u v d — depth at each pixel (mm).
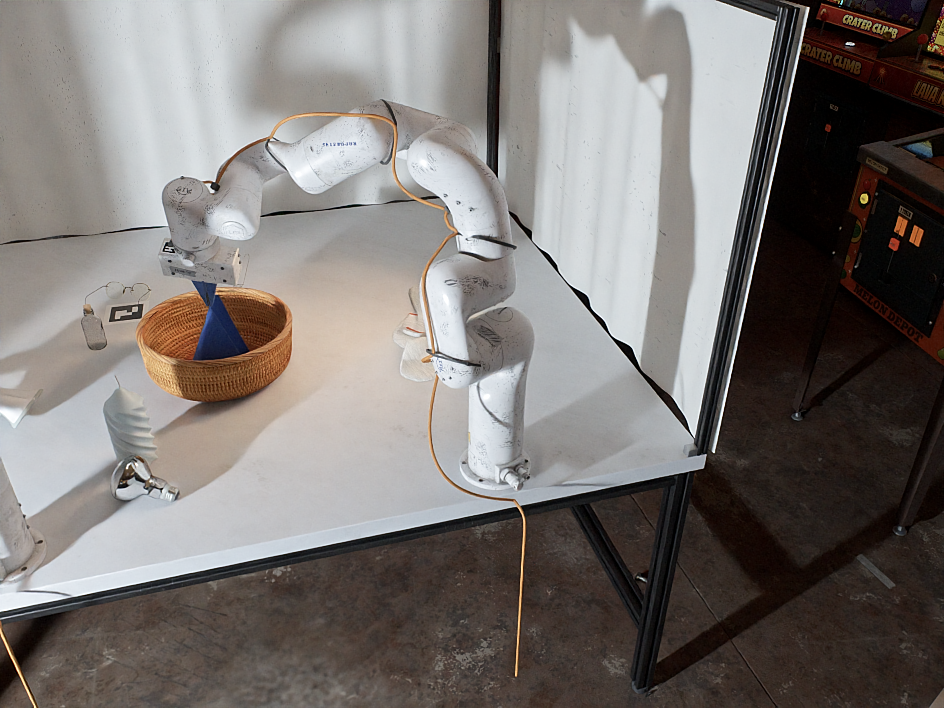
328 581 2163
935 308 2078
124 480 1345
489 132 2421
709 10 1313
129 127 2166
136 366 1731
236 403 1624
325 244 2230
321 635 2020
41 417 1582
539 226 2195
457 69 2325
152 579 1288
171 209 1287
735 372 2994
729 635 2029
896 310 2218
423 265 2130
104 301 1961
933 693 1898
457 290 1196
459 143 1206
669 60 1462
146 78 2112
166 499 1378
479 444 1397
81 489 1415
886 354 3102
